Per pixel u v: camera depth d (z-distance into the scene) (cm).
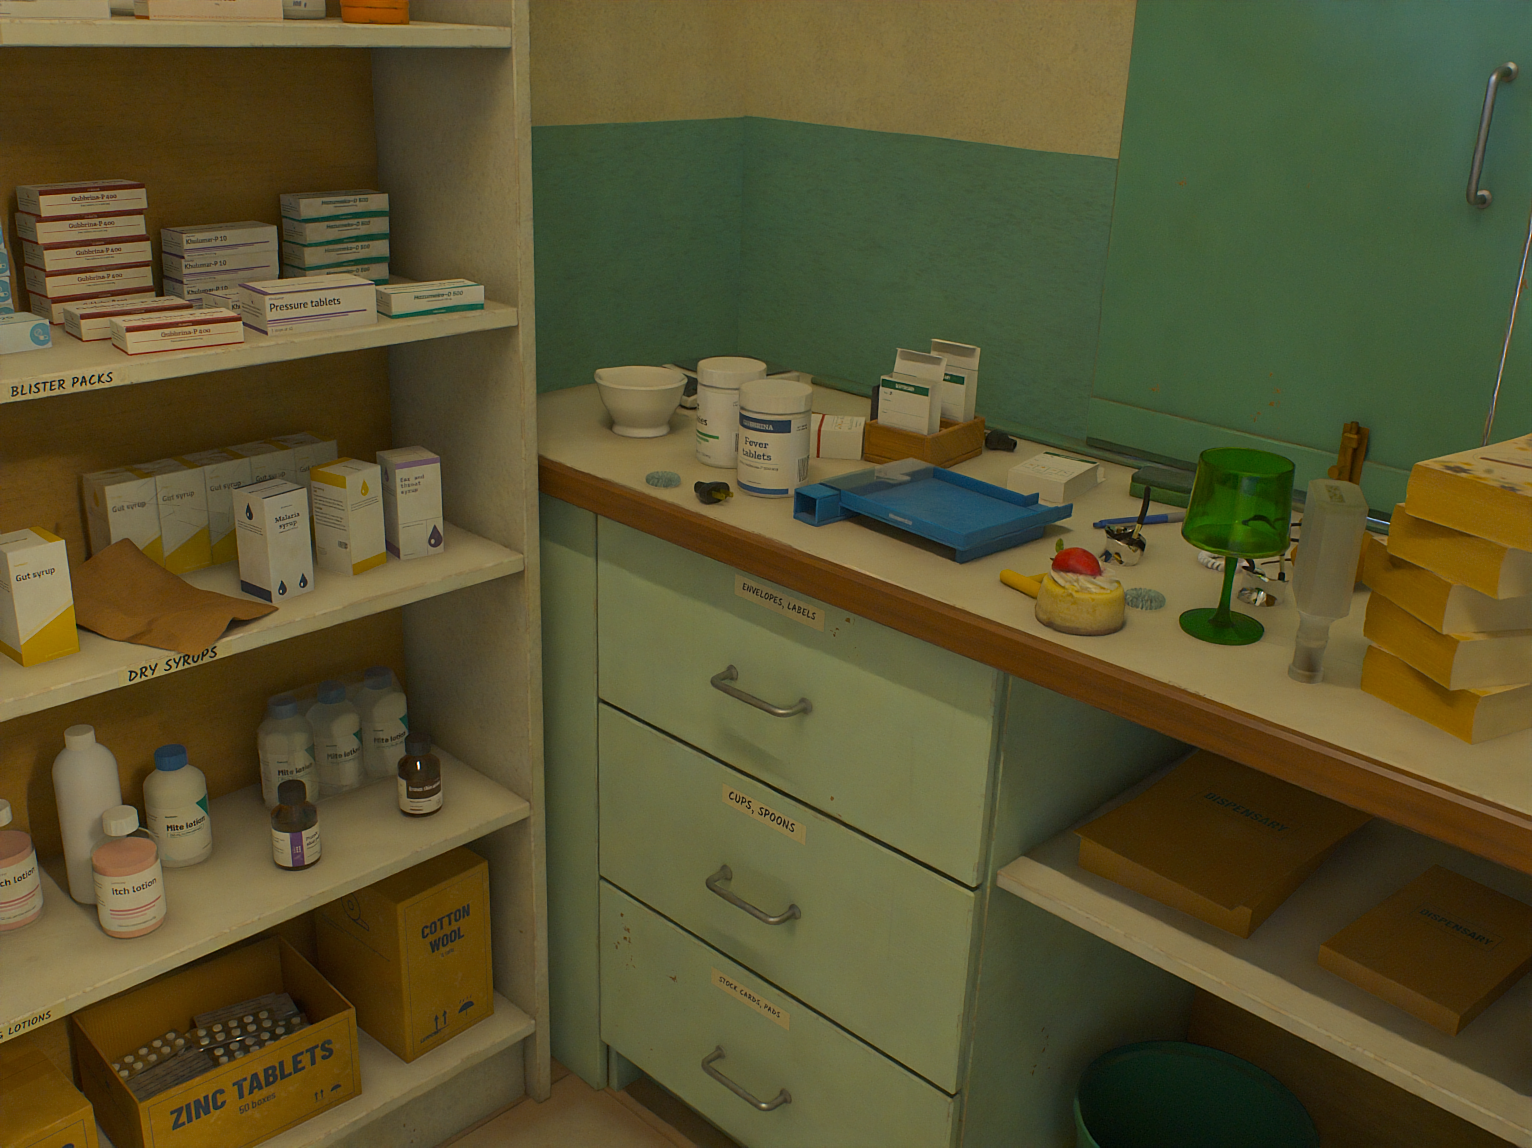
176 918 160.6
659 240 213.1
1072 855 151.5
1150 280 174.9
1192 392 174.6
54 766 157.1
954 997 152.6
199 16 136.5
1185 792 157.5
